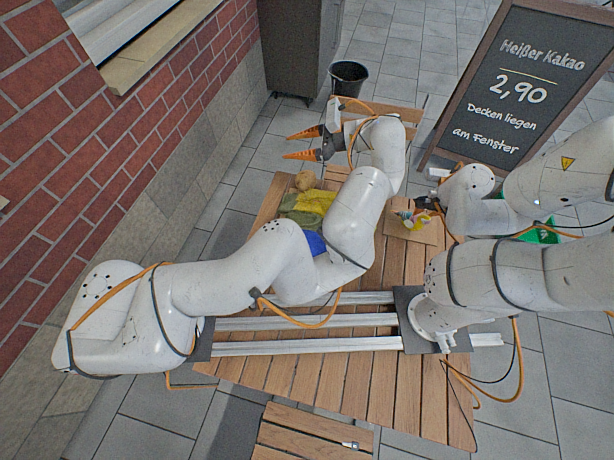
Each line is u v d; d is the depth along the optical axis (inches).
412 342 26.28
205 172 66.31
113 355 13.19
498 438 47.07
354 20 127.96
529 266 12.69
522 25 51.89
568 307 12.51
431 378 26.01
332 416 47.98
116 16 41.24
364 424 47.52
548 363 53.51
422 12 134.74
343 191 17.35
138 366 13.28
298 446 31.51
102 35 38.20
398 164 22.57
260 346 26.09
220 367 25.93
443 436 23.72
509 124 62.49
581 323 57.76
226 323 27.09
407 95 98.30
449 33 124.09
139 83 41.73
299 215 32.83
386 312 29.12
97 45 37.73
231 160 78.52
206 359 24.97
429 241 33.63
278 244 13.77
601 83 106.33
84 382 45.19
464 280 14.30
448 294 16.07
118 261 17.10
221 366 25.98
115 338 15.19
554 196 13.54
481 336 26.99
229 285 13.81
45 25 28.61
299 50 77.50
